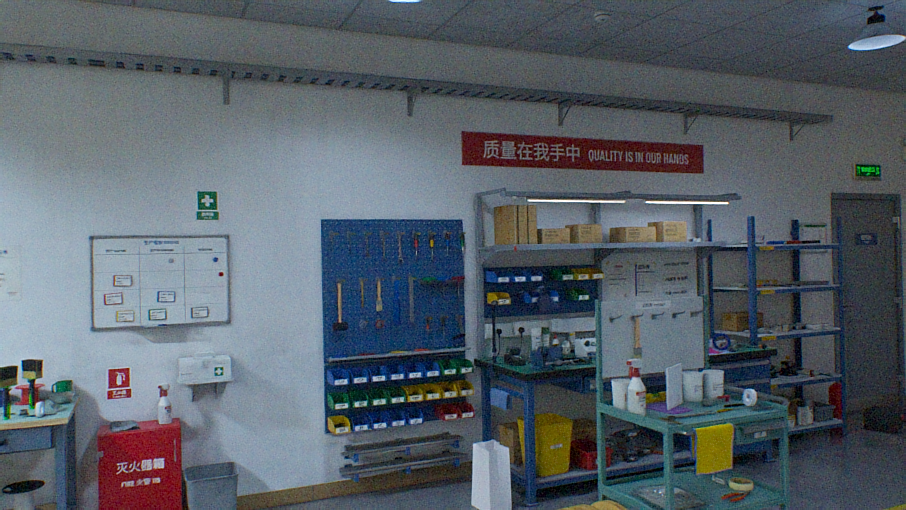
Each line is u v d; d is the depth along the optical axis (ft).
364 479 14.883
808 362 20.266
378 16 14.082
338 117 14.807
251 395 14.008
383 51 15.231
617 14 14.258
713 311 18.763
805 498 13.993
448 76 15.841
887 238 21.781
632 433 15.156
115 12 13.127
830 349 20.638
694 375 9.934
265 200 14.176
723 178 19.076
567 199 15.319
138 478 12.381
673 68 18.440
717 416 9.055
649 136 18.090
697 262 18.521
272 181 14.238
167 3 13.133
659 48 16.709
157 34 13.413
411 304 15.217
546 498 14.301
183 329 13.518
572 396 17.031
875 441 17.986
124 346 13.101
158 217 13.370
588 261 17.277
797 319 19.991
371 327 14.952
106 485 12.177
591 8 13.876
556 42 16.064
